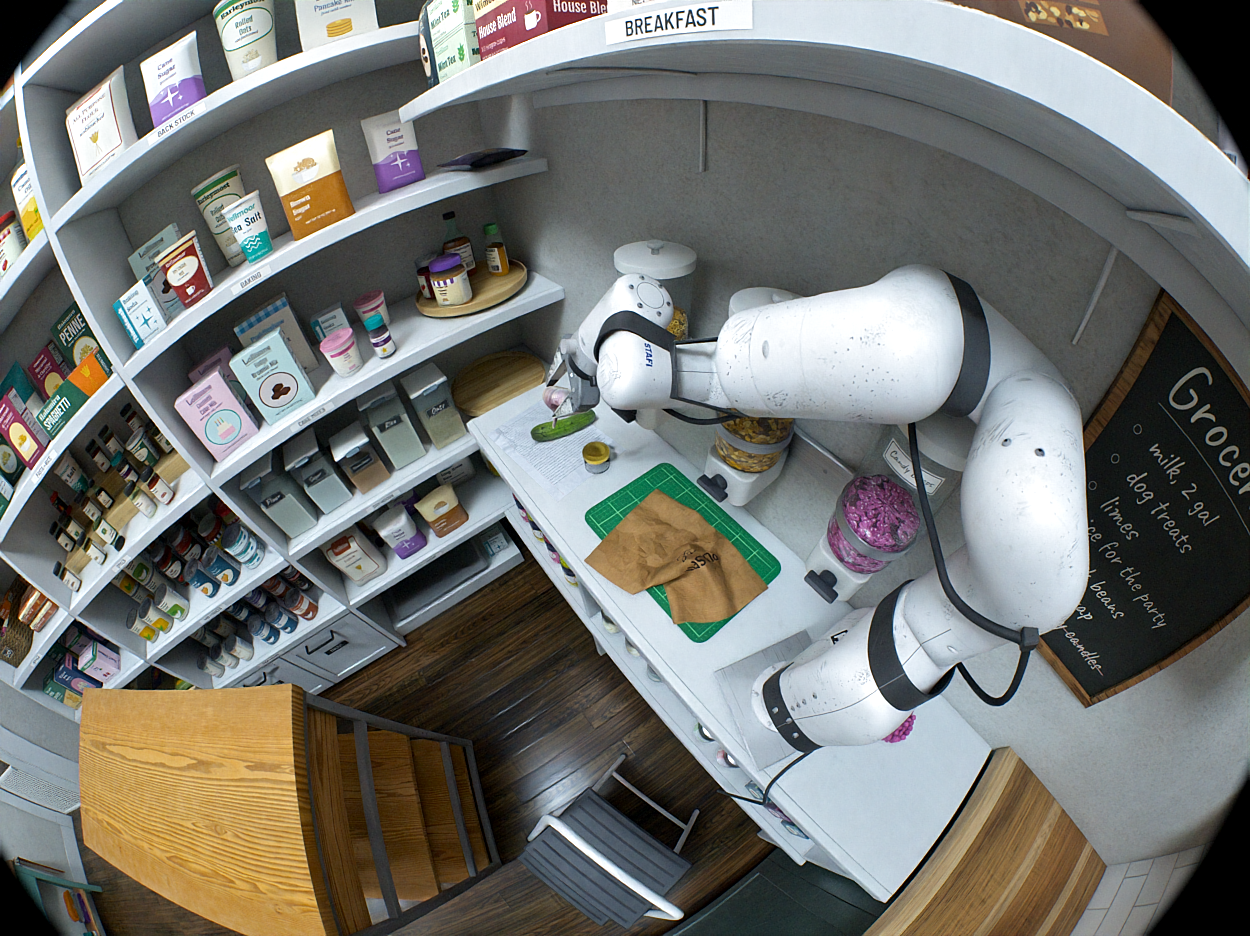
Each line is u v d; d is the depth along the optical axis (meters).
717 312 0.623
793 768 0.506
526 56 0.214
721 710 0.588
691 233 0.568
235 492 0.755
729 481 0.603
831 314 0.200
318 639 1.163
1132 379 0.140
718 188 0.476
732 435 0.533
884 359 0.173
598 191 0.676
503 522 1.891
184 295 0.456
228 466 0.673
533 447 0.990
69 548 0.444
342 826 0.472
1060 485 0.109
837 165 0.324
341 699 1.344
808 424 0.583
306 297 0.865
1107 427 0.183
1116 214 0.091
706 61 0.248
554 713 1.336
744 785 0.798
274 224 0.685
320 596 1.195
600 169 0.634
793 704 0.315
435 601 1.561
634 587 0.724
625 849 0.703
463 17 0.261
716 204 0.496
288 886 0.276
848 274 0.399
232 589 0.841
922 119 0.203
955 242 0.266
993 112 0.103
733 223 0.494
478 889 0.889
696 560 0.705
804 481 0.649
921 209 0.277
